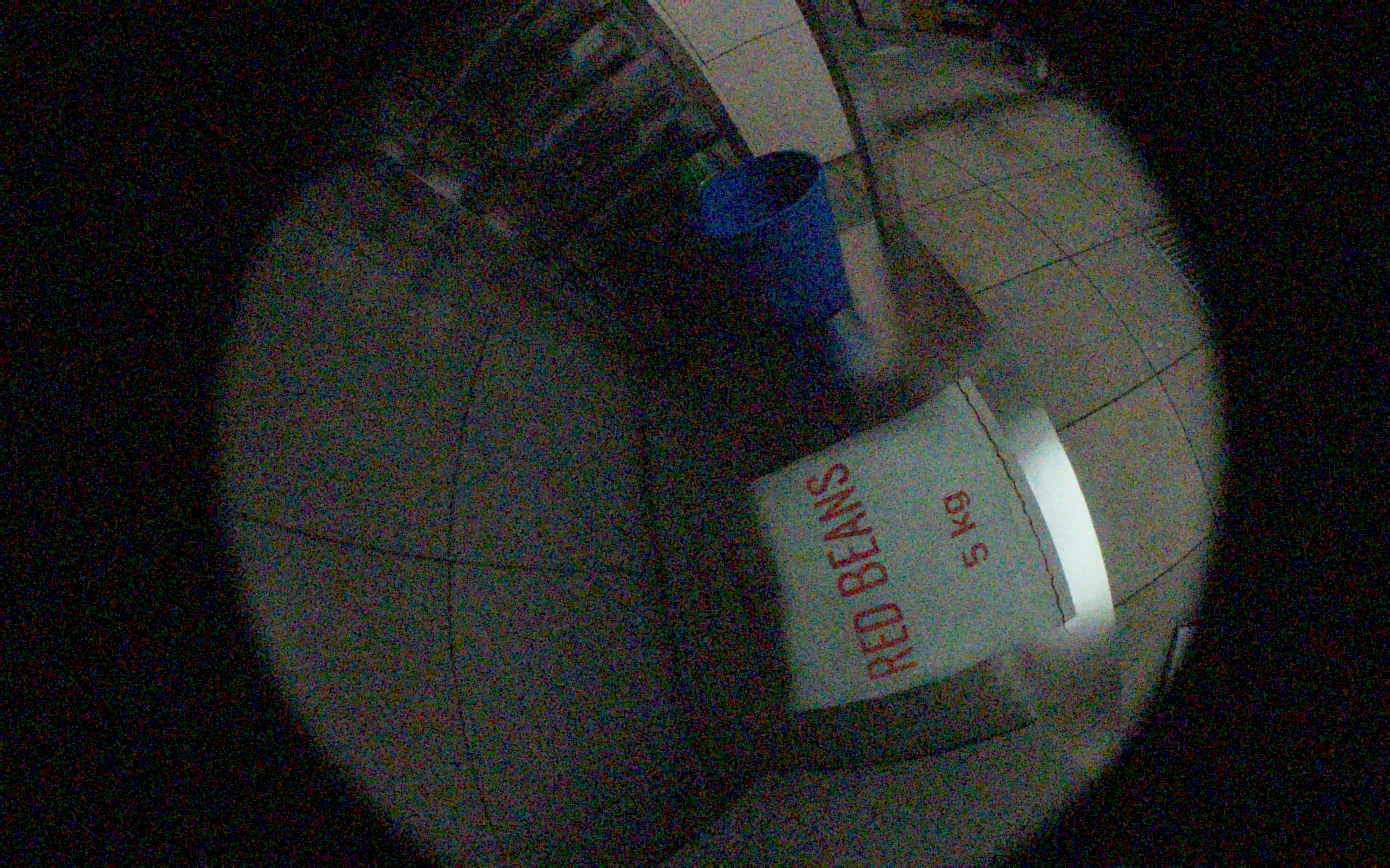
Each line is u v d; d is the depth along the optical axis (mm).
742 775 292
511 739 194
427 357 269
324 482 146
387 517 192
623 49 235
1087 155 325
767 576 263
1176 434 208
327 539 137
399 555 192
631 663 366
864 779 208
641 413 621
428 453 248
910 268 388
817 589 235
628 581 429
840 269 379
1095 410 319
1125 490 262
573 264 526
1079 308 353
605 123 593
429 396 263
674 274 602
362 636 133
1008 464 253
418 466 234
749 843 146
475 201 291
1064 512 221
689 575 424
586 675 303
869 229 441
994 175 489
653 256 601
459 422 290
